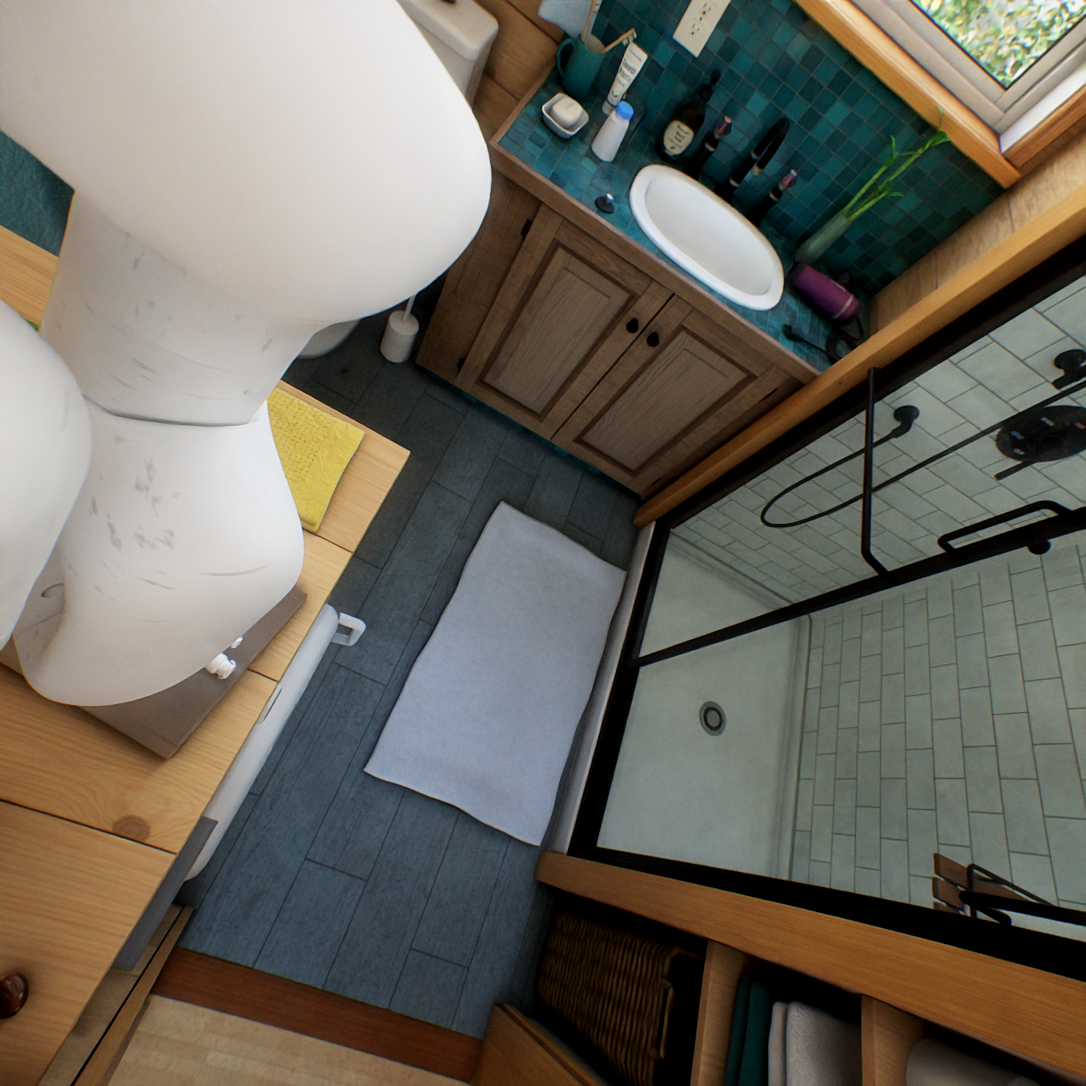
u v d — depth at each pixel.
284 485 0.278
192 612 0.244
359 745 1.432
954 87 1.345
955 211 1.450
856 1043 0.839
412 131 0.124
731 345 1.432
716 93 1.403
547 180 1.242
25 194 0.929
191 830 0.534
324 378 1.765
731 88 1.387
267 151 0.114
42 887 0.482
